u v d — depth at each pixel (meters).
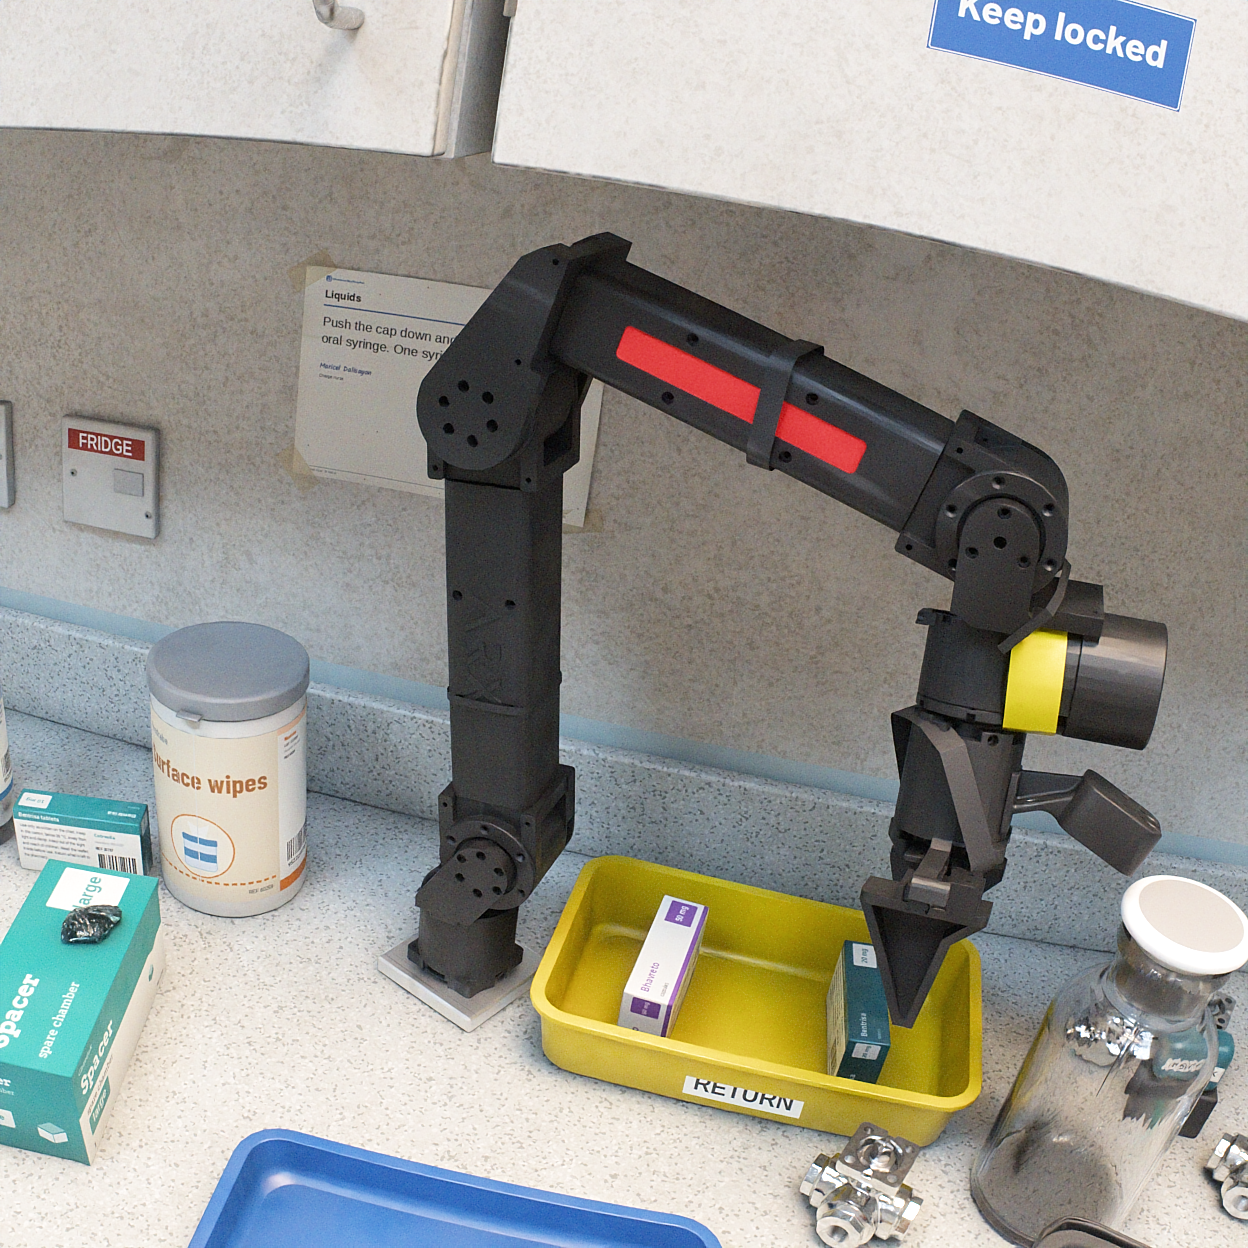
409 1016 0.737
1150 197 0.449
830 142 0.462
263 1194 0.588
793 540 0.821
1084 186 0.452
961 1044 0.723
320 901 0.820
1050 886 0.869
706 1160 0.667
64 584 0.924
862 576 0.824
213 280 0.803
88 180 0.783
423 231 0.770
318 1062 0.688
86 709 0.937
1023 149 0.450
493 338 0.566
